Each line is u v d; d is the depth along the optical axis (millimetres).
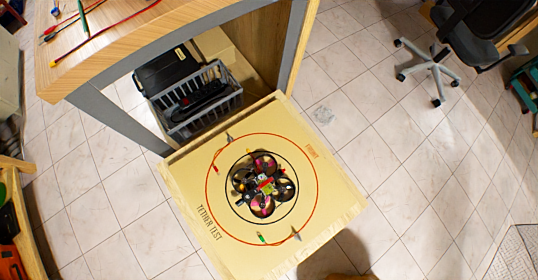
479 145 1189
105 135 1103
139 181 1031
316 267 935
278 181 596
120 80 1226
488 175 1118
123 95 1191
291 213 568
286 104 704
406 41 1328
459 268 924
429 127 1210
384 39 1437
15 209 759
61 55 262
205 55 912
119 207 980
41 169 1009
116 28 280
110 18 288
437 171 1115
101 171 1034
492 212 1034
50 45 270
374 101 1247
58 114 1132
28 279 656
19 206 767
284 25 624
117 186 1015
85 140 1086
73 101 302
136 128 485
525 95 1228
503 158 1167
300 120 688
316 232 554
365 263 944
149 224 965
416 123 1213
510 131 1250
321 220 565
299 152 626
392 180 1089
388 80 1308
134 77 931
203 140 652
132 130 481
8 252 627
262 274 513
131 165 1056
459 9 762
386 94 1270
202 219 553
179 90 906
